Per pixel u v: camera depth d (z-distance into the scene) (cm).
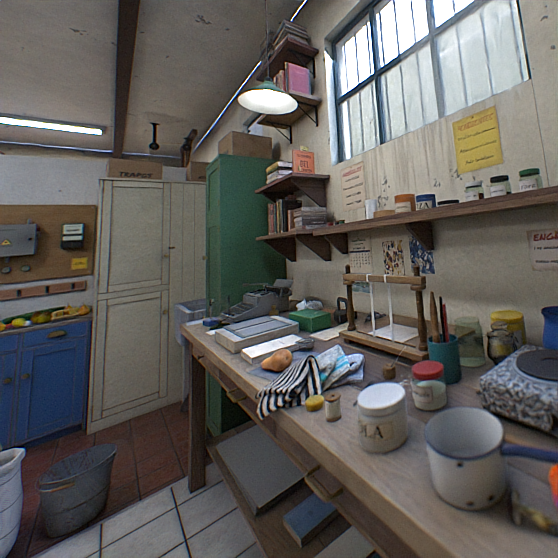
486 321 113.4
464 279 121.0
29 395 228.4
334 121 205.0
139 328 267.7
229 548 134.7
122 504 165.2
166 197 295.7
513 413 59.7
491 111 114.4
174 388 276.8
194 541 139.7
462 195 122.9
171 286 287.2
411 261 142.3
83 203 296.3
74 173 295.4
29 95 322.5
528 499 44.0
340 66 216.7
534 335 100.5
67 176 291.8
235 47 279.0
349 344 117.5
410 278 97.7
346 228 151.3
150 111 383.0
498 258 110.7
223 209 218.0
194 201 311.3
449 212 105.5
